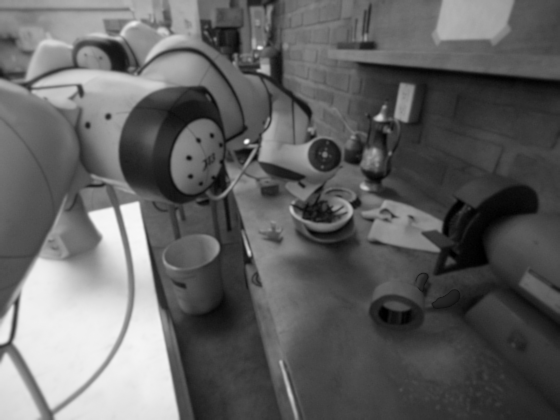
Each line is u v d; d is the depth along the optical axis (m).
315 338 0.502
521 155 0.670
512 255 0.430
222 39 2.504
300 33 1.864
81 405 0.531
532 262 0.407
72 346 0.636
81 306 0.735
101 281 0.812
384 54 0.890
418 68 0.934
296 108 0.589
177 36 0.309
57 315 0.712
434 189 0.947
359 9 1.151
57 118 0.205
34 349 0.632
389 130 0.876
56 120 0.203
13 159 0.179
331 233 0.772
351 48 1.112
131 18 7.828
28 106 0.187
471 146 0.790
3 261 0.187
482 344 0.485
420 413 0.397
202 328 1.545
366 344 0.489
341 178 1.089
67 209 0.870
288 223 0.824
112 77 0.251
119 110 0.225
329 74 1.551
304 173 0.607
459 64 0.646
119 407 0.526
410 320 0.491
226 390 1.265
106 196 2.946
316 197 0.835
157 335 0.656
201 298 1.561
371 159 0.938
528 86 0.633
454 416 0.393
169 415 0.513
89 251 0.933
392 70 1.057
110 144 0.226
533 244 0.412
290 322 0.531
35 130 0.187
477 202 0.477
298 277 0.633
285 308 0.560
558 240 0.395
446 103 0.848
